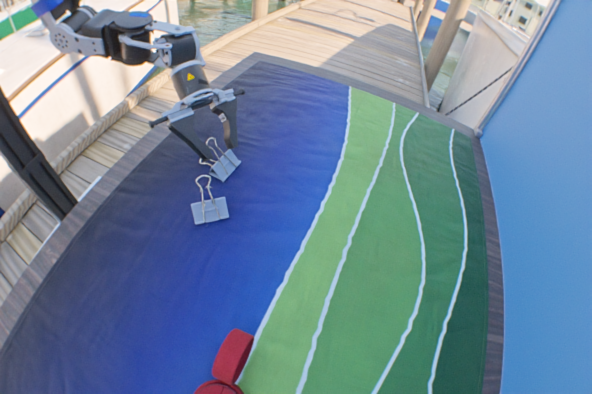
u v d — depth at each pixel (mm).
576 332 181
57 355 218
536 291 279
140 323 271
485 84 1684
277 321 300
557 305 229
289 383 257
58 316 247
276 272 338
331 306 319
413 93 2307
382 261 366
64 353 223
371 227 400
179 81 348
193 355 261
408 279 353
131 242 331
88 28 276
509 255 375
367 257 368
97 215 346
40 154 334
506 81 500
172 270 319
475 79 2030
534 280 292
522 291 309
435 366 279
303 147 489
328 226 391
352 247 375
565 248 249
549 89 347
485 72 1767
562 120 304
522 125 432
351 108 597
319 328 301
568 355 178
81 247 310
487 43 1904
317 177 448
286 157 467
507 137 486
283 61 717
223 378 216
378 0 6042
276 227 379
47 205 380
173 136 468
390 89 2261
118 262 310
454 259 382
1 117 237
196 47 353
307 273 343
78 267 293
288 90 611
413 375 271
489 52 1776
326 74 695
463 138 608
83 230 327
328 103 596
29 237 967
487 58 1797
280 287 325
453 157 547
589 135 237
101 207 356
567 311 208
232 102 410
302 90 619
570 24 273
